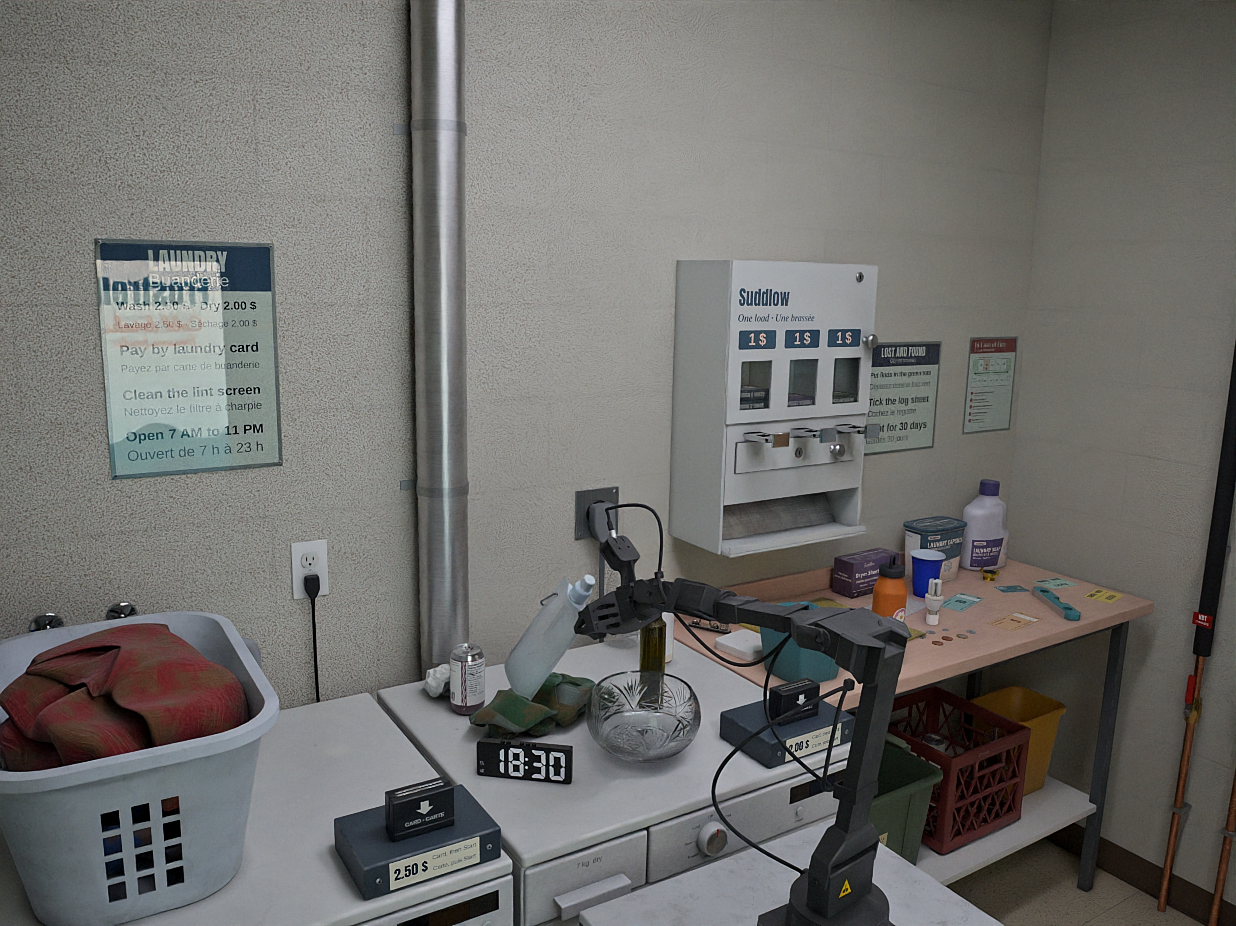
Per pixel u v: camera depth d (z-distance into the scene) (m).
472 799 1.415
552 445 2.128
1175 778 2.662
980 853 2.472
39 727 1.184
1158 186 2.574
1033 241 2.910
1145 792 2.740
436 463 1.882
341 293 1.825
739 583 2.497
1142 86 2.585
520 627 2.163
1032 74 2.784
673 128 2.159
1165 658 2.663
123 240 1.609
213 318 1.707
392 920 1.261
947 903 1.310
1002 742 2.506
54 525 1.627
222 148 1.670
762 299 2.112
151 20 1.577
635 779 1.580
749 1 2.210
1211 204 2.460
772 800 1.615
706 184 2.232
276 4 1.676
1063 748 2.960
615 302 2.153
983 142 2.718
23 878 1.154
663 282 2.213
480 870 1.328
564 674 1.817
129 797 1.141
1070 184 2.791
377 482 1.926
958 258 2.742
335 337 1.832
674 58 2.128
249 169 1.699
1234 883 2.541
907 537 2.716
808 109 2.357
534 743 1.563
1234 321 2.437
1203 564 2.554
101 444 1.646
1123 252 2.673
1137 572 2.714
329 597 1.912
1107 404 2.752
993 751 2.491
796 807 1.650
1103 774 2.686
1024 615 2.459
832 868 1.156
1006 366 2.937
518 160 1.971
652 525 2.313
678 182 2.189
